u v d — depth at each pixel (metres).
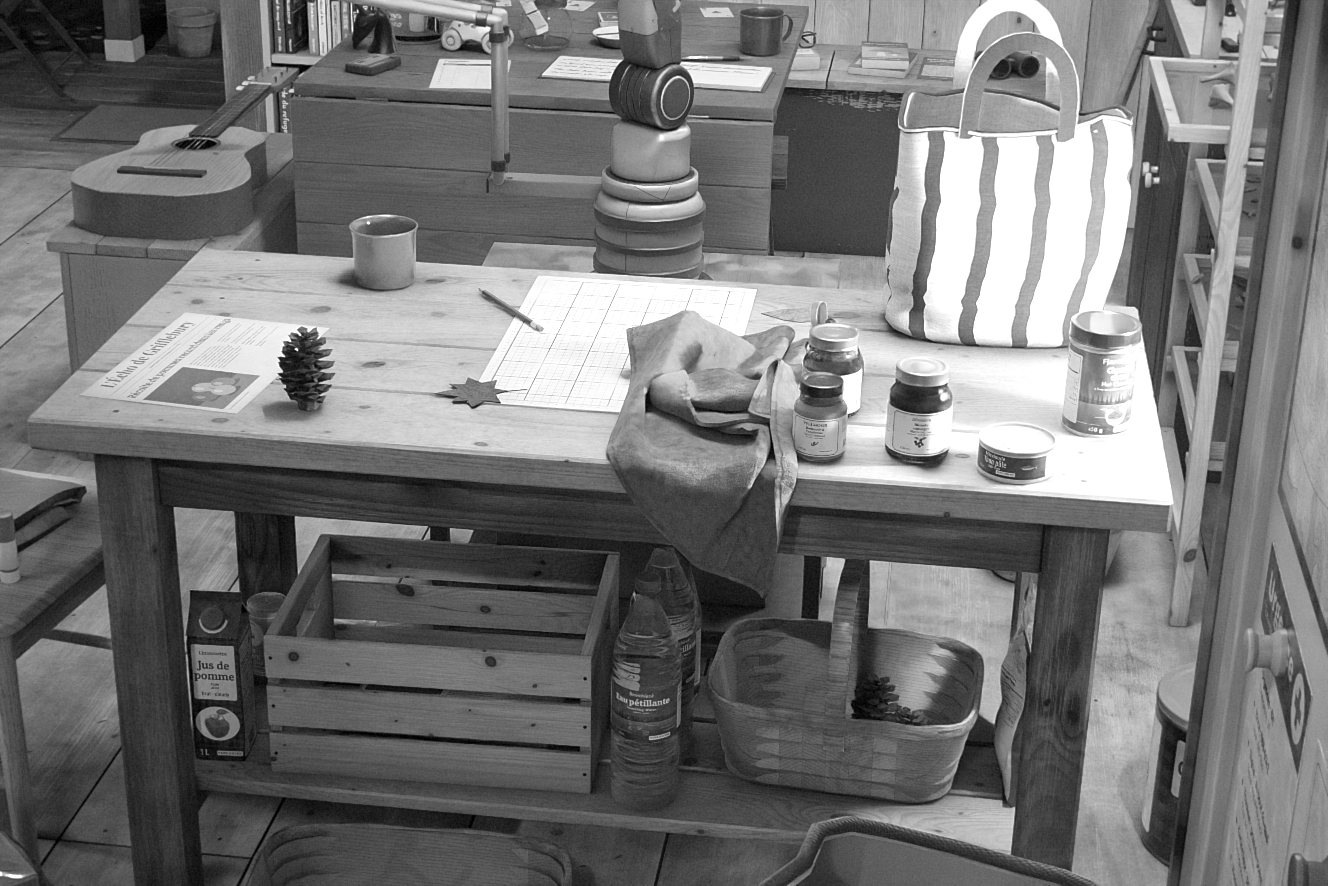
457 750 2.801
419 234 4.120
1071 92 2.624
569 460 2.437
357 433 2.486
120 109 6.587
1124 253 5.548
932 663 2.943
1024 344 2.752
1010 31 5.570
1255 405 1.188
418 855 2.873
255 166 4.396
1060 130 2.656
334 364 2.677
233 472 2.567
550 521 2.537
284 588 3.150
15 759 2.815
